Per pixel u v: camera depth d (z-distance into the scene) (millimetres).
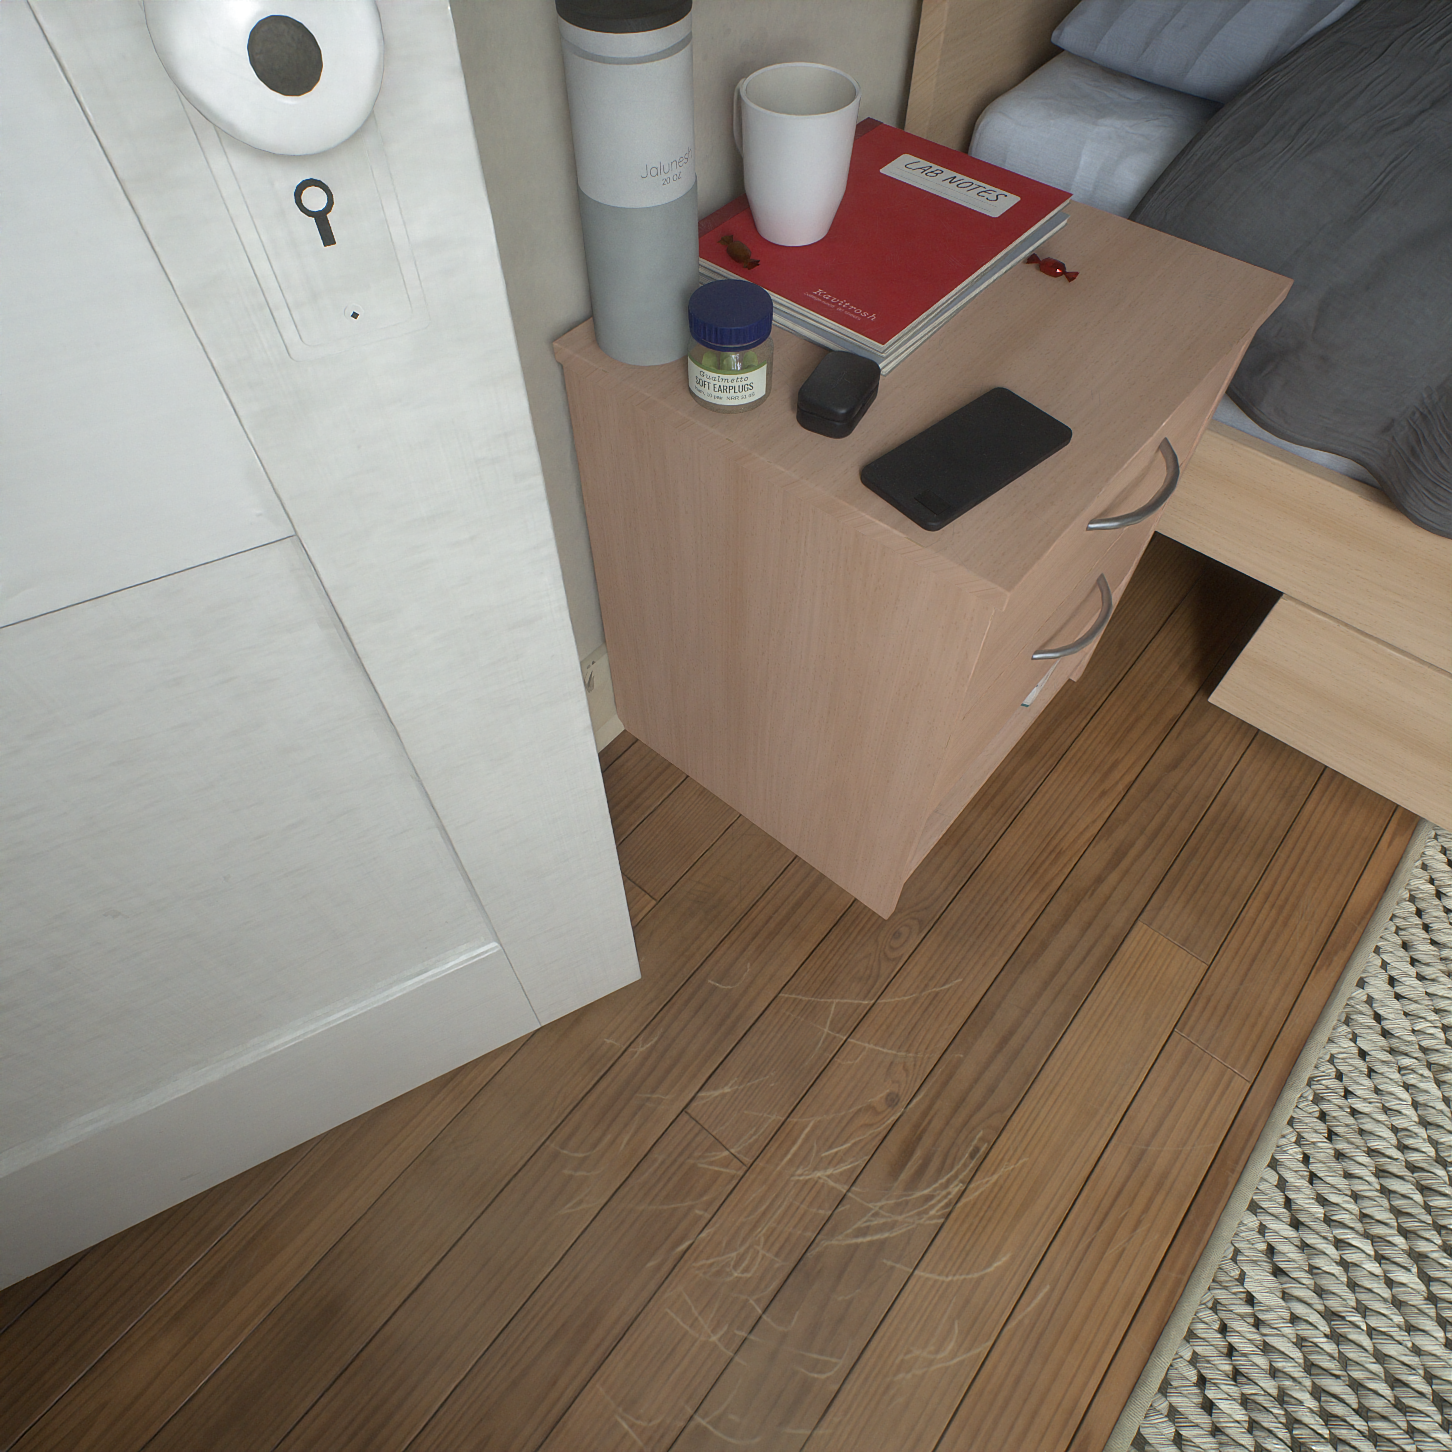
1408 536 926
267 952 676
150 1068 720
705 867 1101
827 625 778
